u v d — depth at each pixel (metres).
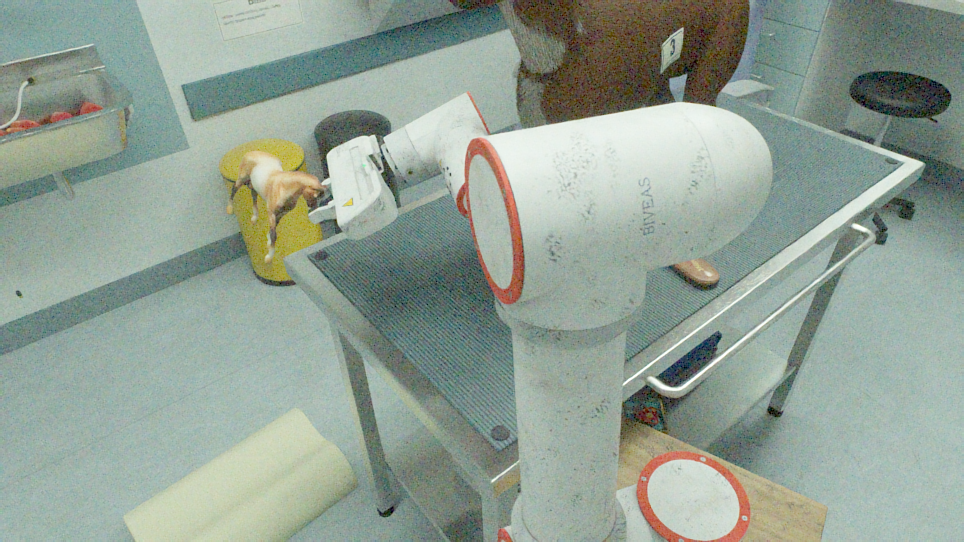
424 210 1.226
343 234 1.176
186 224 2.319
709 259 1.091
